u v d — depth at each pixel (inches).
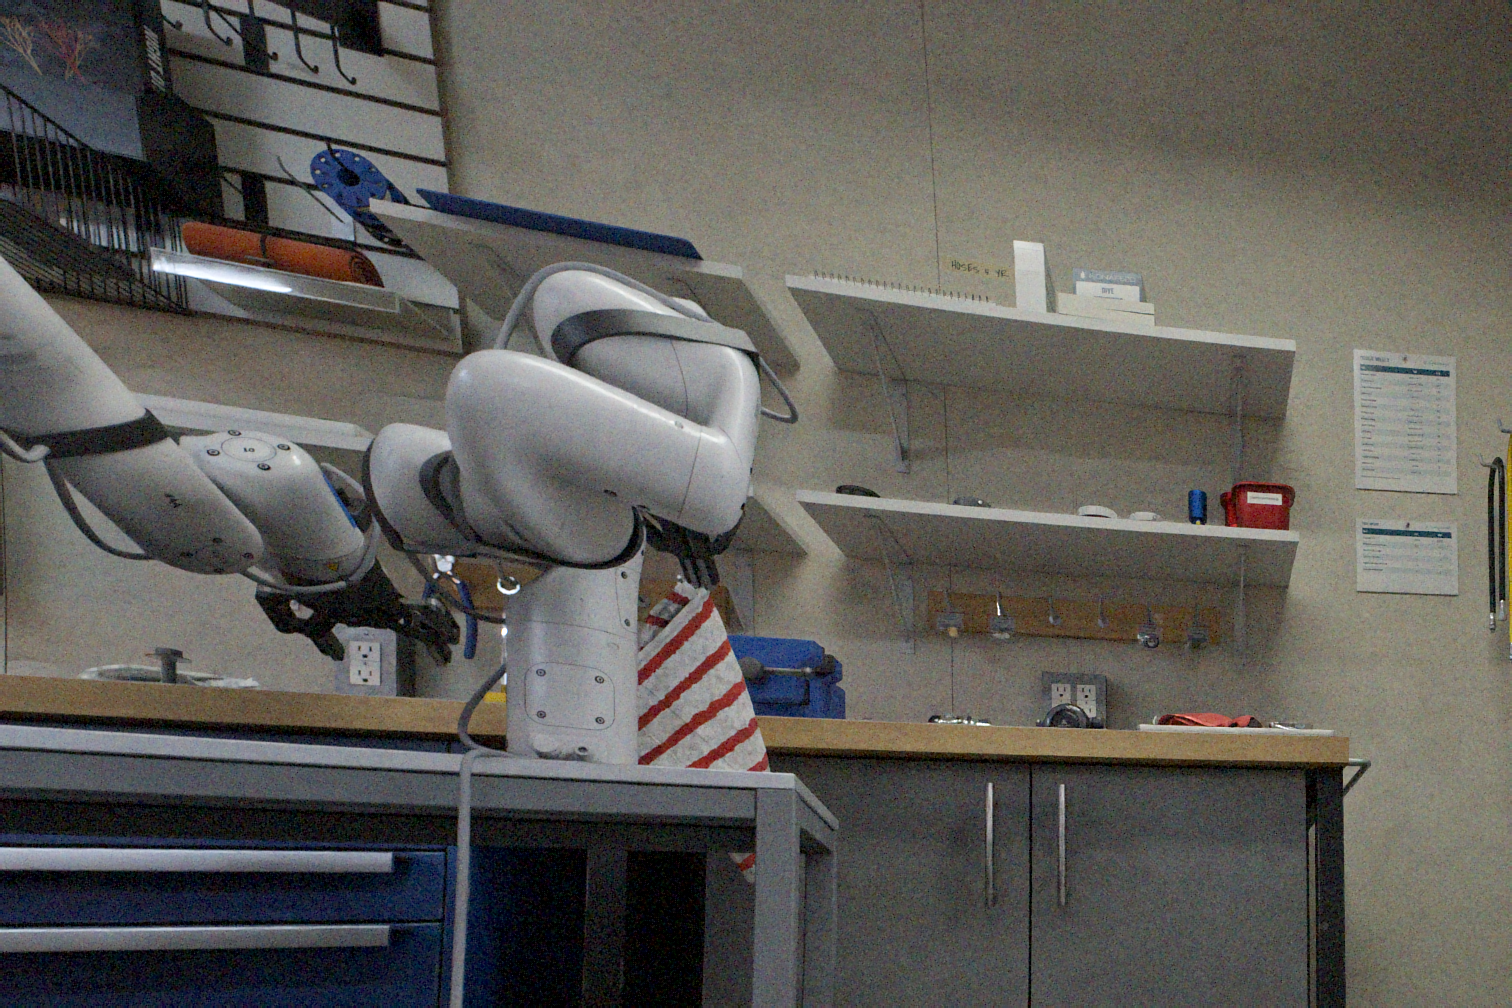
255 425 69.62
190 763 37.90
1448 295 91.95
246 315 77.91
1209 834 62.25
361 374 79.23
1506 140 93.52
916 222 85.43
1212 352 79.95
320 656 77.68
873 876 59.24
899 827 59.61
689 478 37.91
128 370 77.50
